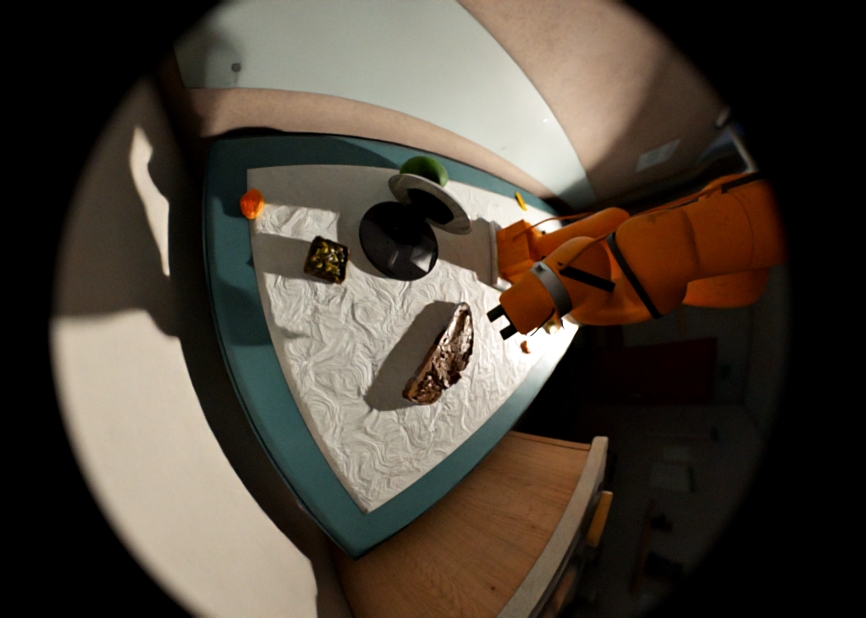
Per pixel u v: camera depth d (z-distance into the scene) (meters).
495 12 0.095
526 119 0.318
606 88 0.197
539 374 0.495
